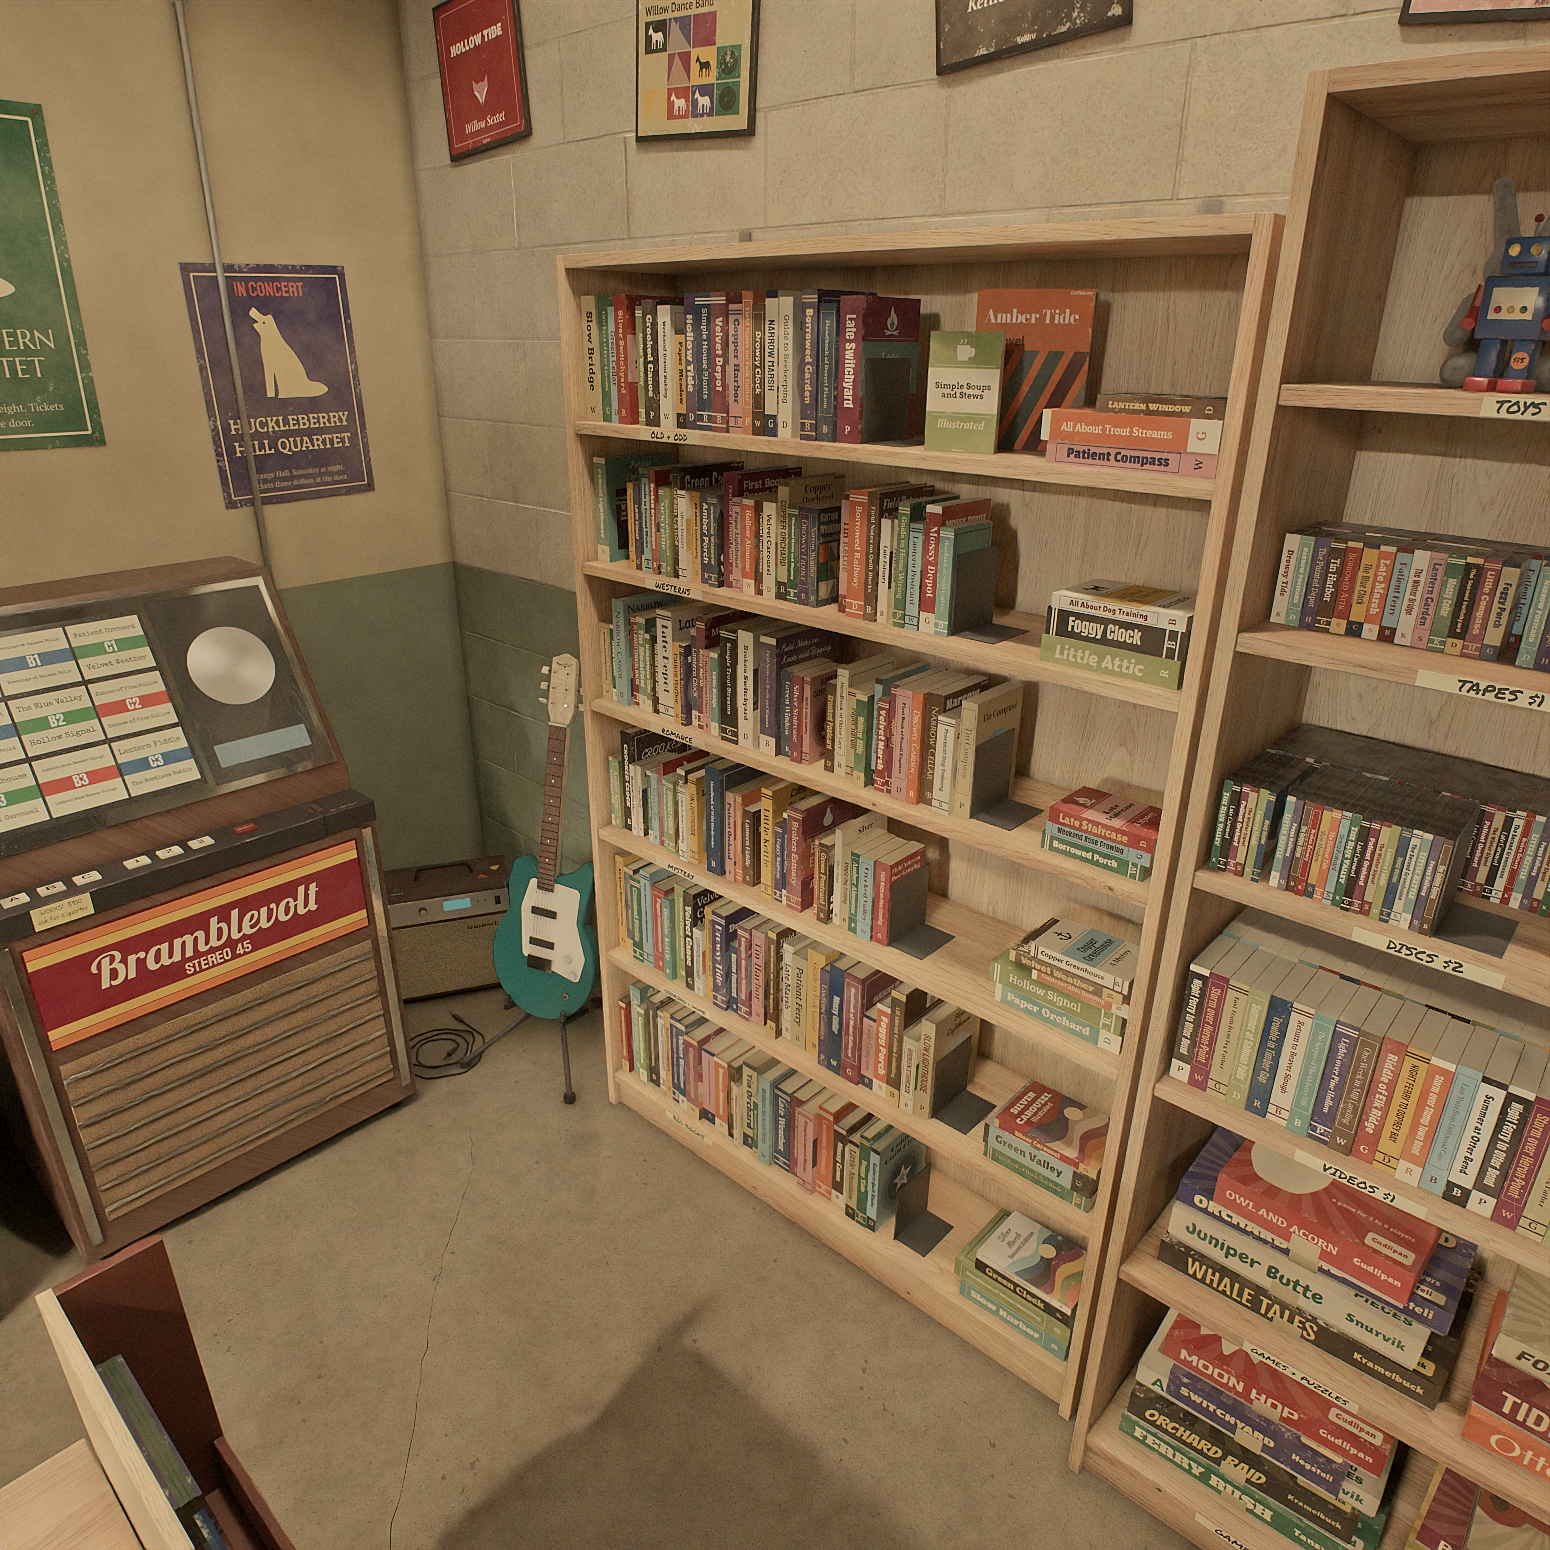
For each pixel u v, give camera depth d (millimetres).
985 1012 1788
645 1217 2372
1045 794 1853
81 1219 2132
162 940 2108
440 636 3131
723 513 1936
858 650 2115
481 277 2634
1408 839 1210
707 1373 2011
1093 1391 1749
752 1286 2201
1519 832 1262
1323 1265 1452
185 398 2453
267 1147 2415
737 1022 2293
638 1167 2517
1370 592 1220
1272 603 1319
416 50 2559
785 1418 1926
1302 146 1058
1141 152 1522
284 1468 1818
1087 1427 1785
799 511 1803
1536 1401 1304
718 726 2092
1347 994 1377
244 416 2541
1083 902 1923
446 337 2806
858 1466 1843
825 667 1961
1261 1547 1620
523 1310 2137
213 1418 1139
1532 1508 1293
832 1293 2187
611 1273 2227
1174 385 1560
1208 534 1313
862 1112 2255
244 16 2324
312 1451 1849
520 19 2287
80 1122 2075
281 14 2377
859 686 1856
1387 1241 1410
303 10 2408
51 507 2311
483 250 2600
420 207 2724
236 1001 2261
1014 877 2012
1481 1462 1342
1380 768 1379
